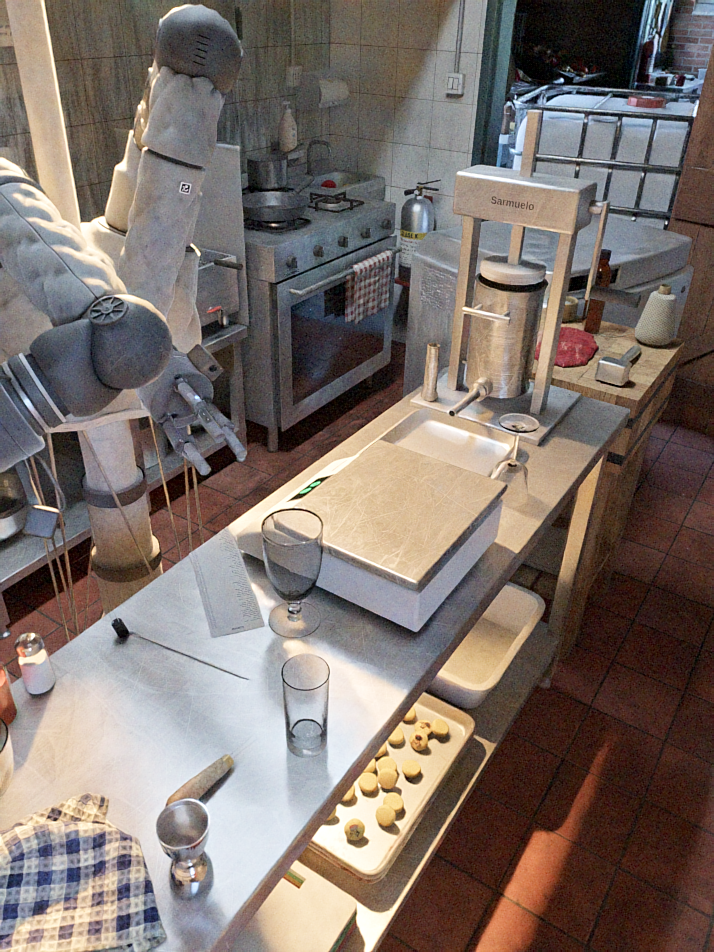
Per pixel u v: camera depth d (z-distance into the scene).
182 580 1.165
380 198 3.789
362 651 1.050
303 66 3.545
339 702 0.974
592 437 1.570
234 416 3.006
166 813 0.747
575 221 1.365
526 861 1.716
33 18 1.103
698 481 3.078
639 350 1.922
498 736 1.760
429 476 1.225
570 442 1.550
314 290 2.816
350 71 3.654
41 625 2.306
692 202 3.024
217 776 0.862
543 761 1.941
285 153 3.318
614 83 7.423
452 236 2.479
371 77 3.609
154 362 0.613
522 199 1.397
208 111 0.874
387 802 1.547
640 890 1.667
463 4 3.213
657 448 3.295
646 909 1.633
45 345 0.584
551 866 1.708
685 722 2.056
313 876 1.412
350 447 1.512
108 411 1.280
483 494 1.186
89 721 0.939
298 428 3.366
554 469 1.461
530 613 2.000
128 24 2.706
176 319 1.253
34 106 1.162
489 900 1.642
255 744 0.917
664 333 1.949
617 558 2.648
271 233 2.799
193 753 0.904
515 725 2.035
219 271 2.636
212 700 0.972
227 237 2.690
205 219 2.709
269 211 2.735
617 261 2.294
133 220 0.921
